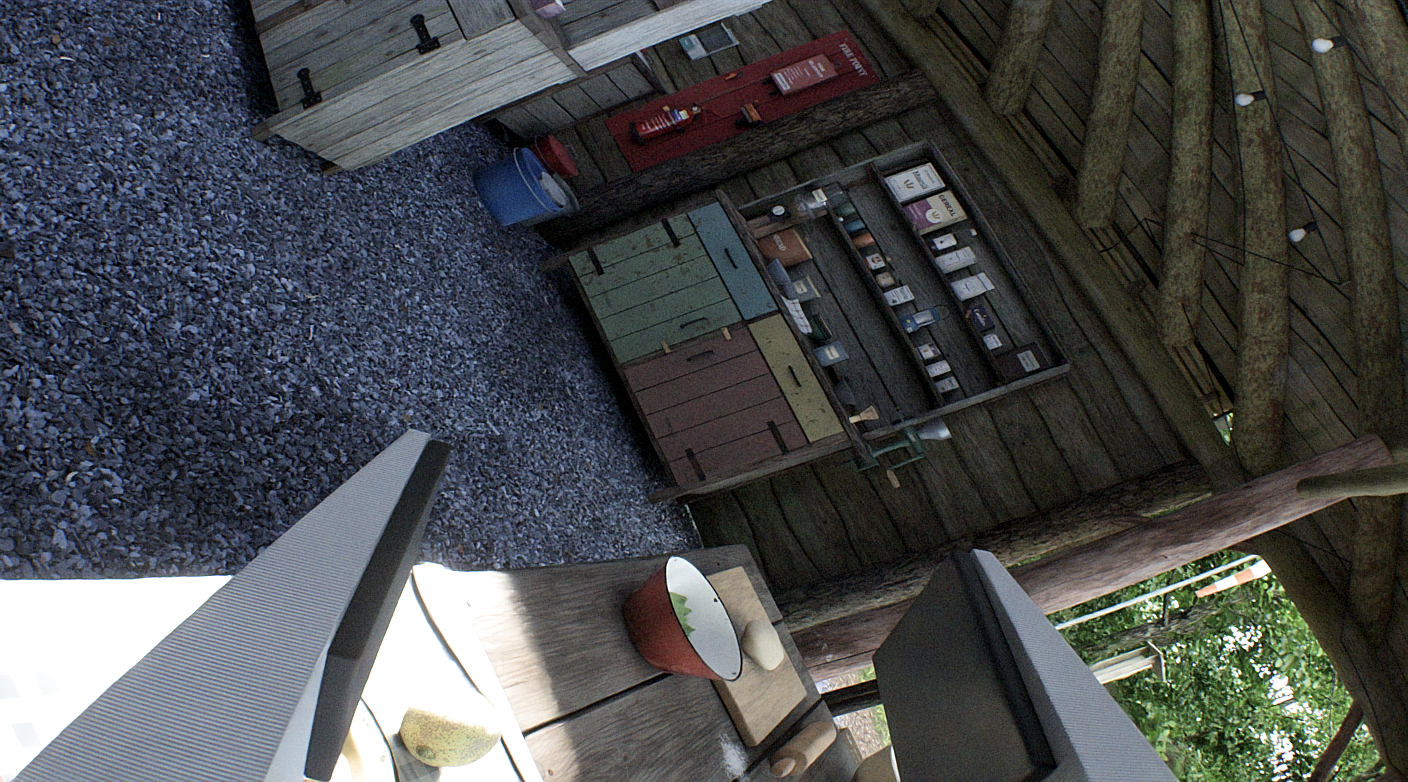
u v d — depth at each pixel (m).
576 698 1.069
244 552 1.851
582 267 4.595
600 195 4.922
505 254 4.338
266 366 2.279
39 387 1.560
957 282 4.414
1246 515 2.793
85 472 1.567
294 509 2.082
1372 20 2.285
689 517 4.750
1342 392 3.399
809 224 4.819
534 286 4.499
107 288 1.863
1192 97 3.433
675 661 1.272
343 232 2.999
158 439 1.795
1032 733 0.069
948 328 4.549
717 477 4.260
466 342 3.441
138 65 2.328
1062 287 4.476
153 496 1.700
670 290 4.461
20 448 1.443
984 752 0.073
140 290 1.959
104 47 2.201
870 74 4.900
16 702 0.448
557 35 2.814
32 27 1.918
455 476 2.844
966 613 0.086
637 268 4.523
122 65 2.248
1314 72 2.728
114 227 1.982
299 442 2.227
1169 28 3.521
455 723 0.730
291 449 2.184
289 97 2.699
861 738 5.403
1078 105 4.280
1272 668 13.817
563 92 4.916
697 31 5.230
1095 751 0.065
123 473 1.658
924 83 4.607
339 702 0.062
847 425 4.150
